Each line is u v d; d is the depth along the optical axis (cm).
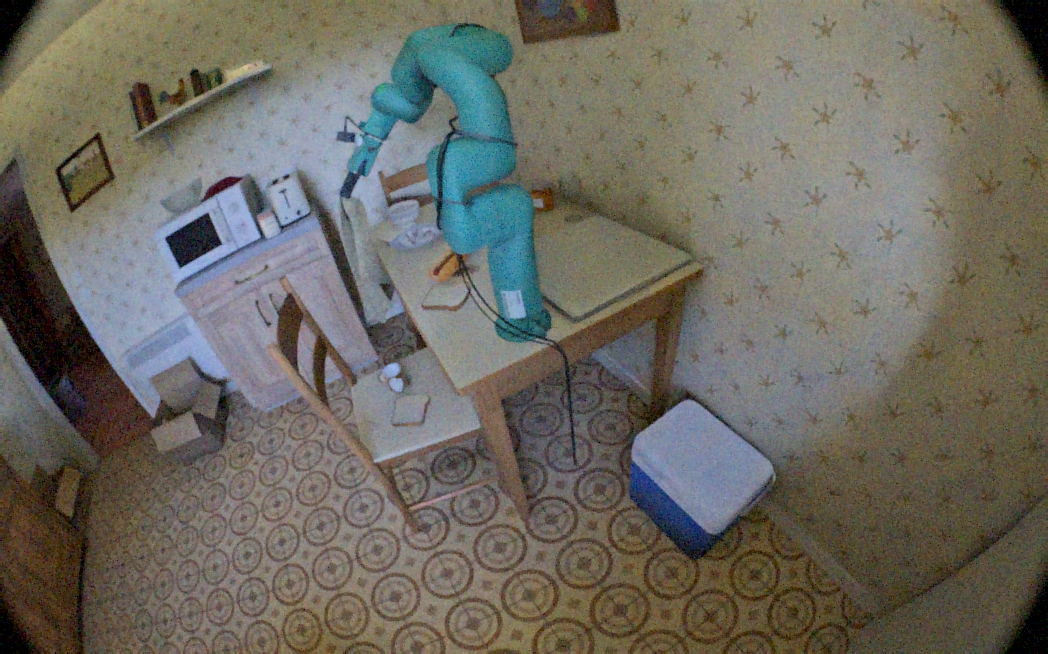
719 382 113.3
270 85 138.2
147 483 147.9
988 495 32.4
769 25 49.8
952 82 23.5
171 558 112.9
